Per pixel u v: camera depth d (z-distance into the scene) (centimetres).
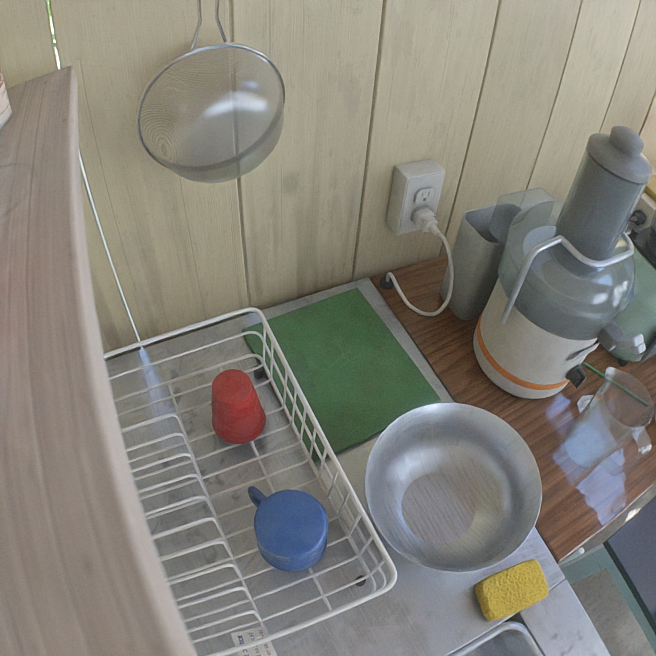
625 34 70.5
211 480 65.5
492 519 61.3
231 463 67.4
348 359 78.3
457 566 55.5
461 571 50.1
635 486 65.9
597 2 62.4
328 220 78.9
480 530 60.9
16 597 11.6
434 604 55.7
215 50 45.0
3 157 27.5
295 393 62.9
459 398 76.0
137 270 68.7
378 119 67.4
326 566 58.9
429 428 66.3
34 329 18.5
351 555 60.0
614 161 46.7
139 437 68.7
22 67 39.4
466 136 77.0
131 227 62.8
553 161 92.3
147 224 63.7
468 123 74.9
